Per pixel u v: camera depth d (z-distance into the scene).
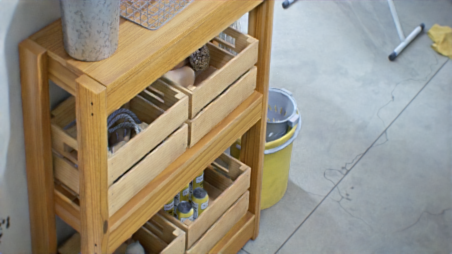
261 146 3.275
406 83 4.345
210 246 3.210
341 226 3.543
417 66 4.468
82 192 2.567
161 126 2.723
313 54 4.491
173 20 2.681
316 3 4.886
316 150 3.902
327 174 3.782
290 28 4.668
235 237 3.310
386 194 3.708
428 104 4.222
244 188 3.309
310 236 3.489
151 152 2.731
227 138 3.047
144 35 2.607
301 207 3.614
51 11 2.633
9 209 2.726
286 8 4.824
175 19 2.686
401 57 4.522
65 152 2.656
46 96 2.573
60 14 2.670
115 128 2.881
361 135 4.005
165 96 2.861
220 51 3.201
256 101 3.144
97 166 2.480
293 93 4.220
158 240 3.123
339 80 4.328
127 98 2.500
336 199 3.664
